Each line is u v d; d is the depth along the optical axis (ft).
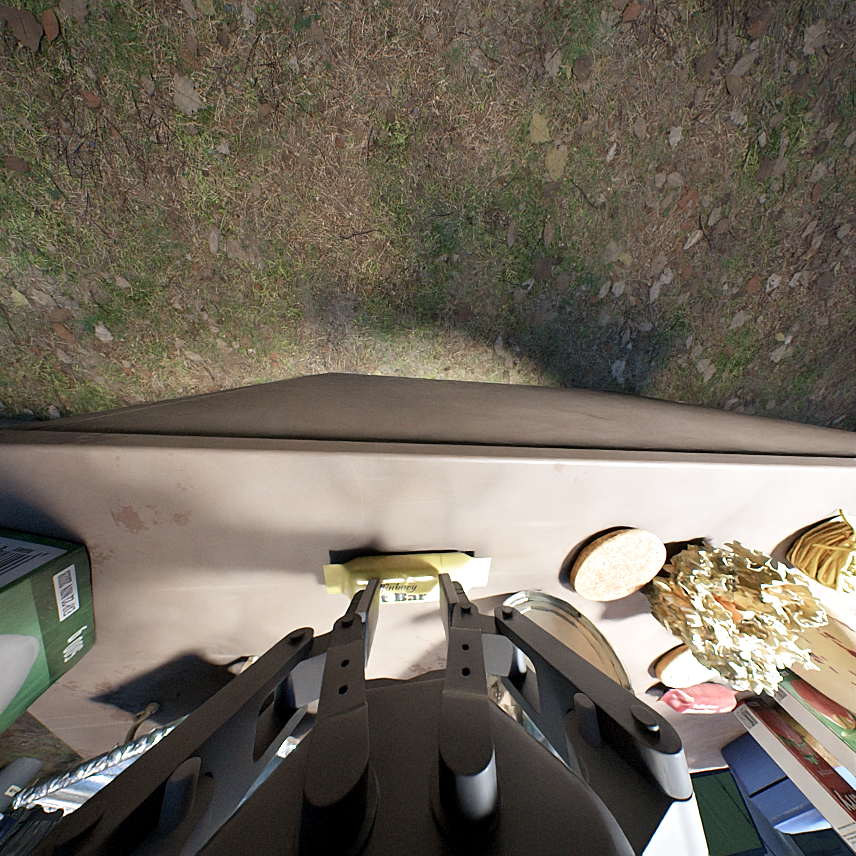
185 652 0.579
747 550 0.540
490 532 0.522
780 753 0.922
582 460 0.478
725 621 0.487
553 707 0.215
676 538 0.588
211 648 0.582
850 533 0.572
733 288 3.055
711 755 1.325
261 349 2.817
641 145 2.433
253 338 2.768
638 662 0.820
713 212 2.710
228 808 0.175
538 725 0.228
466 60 2.099
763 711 1.007
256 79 2.026
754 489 0.548
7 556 0.379
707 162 2.531
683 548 0.606
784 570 0.515
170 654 0.576
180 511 0.430
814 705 0.847
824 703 0.848
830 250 2.993
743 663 0.484
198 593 0.510
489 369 3.161
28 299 2.442
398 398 1.268
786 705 0.897
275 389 1.257
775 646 0.508
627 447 0.728
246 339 2.759
